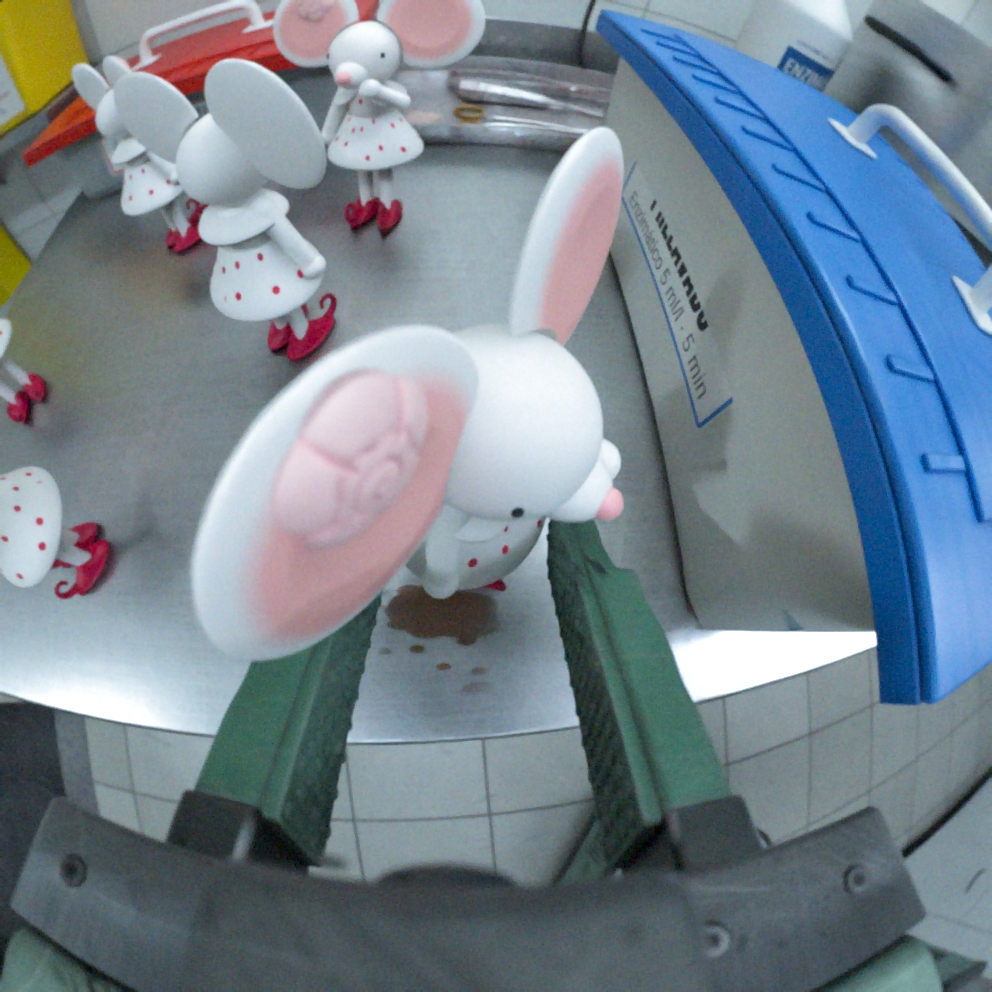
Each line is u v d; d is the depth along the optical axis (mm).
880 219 95
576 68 306
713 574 160
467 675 168
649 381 207
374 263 219
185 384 186
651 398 209
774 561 122
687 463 177
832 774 1017
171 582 161
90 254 205
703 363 154
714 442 154
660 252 173
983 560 63
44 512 109
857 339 73
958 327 85
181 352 191
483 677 168
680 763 57
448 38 121
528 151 268
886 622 68
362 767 913
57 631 143
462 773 939
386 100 142
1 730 708
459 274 222
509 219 240
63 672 138
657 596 186
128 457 172
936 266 96
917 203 118
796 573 111
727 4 222
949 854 700
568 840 913
